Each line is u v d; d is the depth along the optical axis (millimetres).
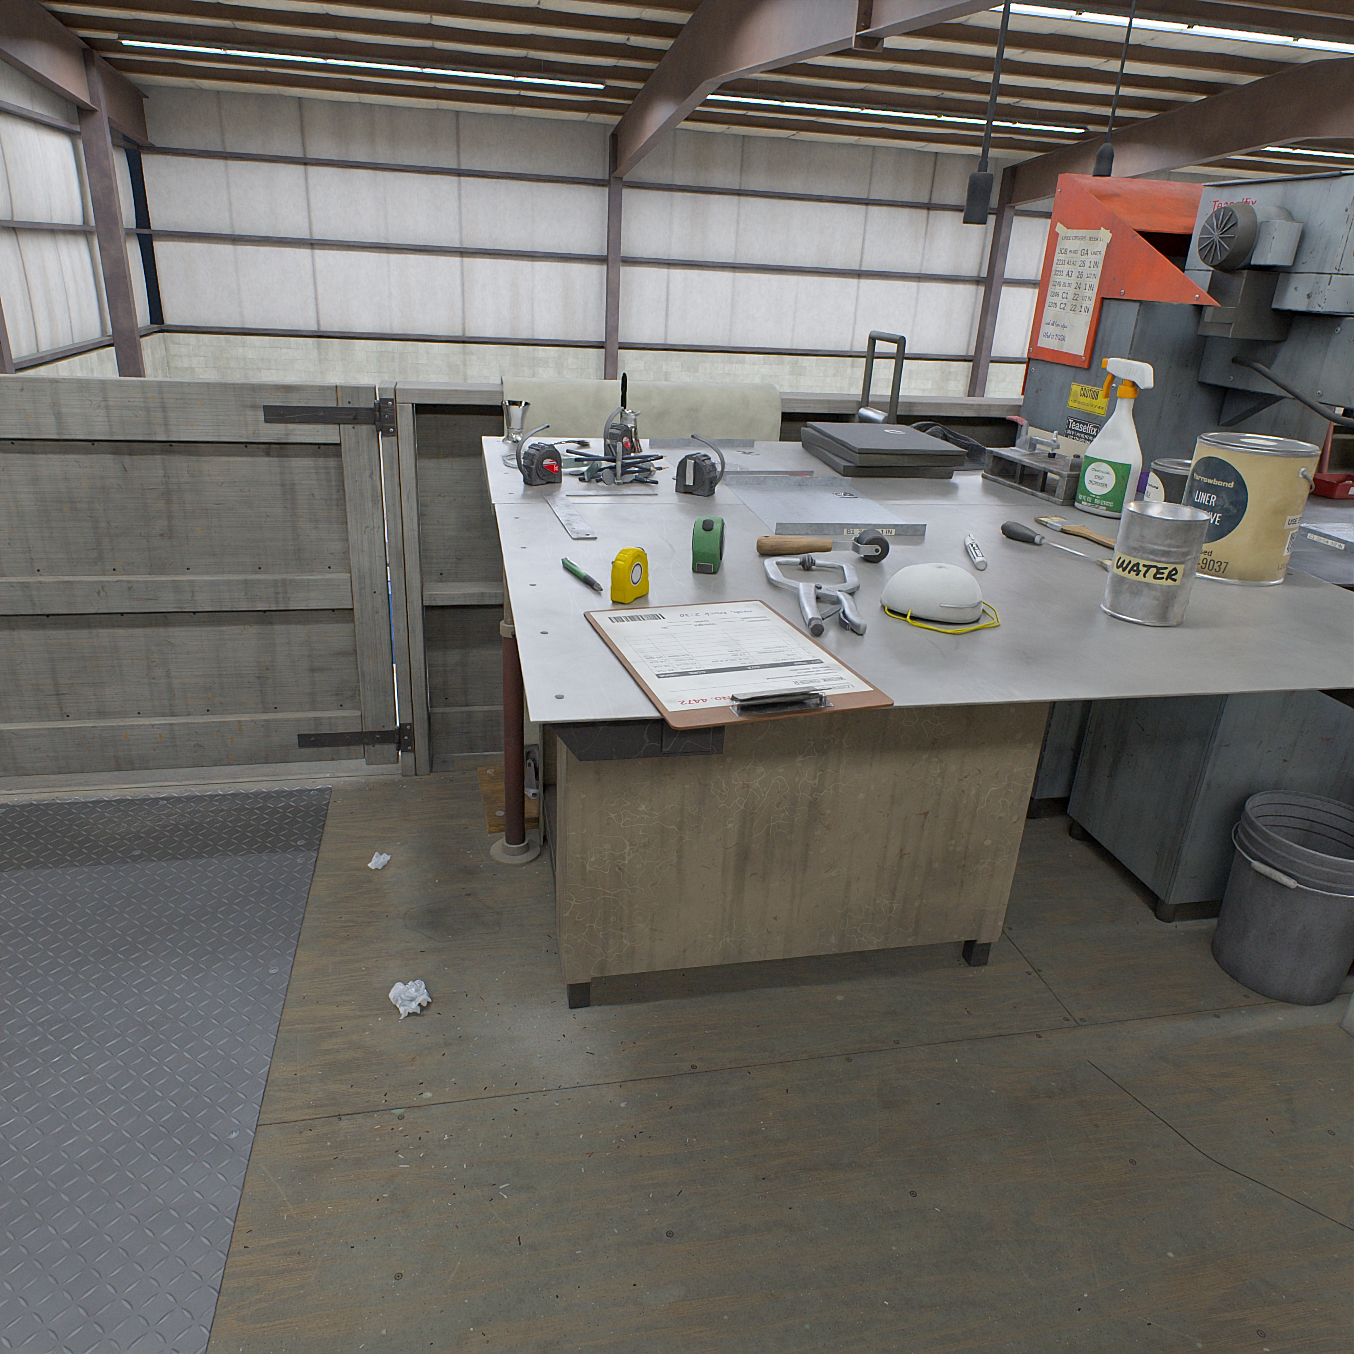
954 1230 1552
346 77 14206
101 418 2297
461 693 2858
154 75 13863
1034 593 1326
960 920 2071
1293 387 1989
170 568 2486
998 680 1031
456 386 2469
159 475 2398
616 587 1188
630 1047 1877
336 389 2383
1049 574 1416
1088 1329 1416
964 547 1533
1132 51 11852
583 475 1886
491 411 2576
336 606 2578
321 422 2396
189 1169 1577
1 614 2416
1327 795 2271
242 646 2598
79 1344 1321
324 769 2805
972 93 13421
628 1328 1383
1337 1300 1477
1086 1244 1541
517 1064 1823
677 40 11614
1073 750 2653
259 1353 1327
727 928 1951
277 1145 1633
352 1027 1887
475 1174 1601
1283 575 1436
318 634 2628
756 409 2573
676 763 1784
